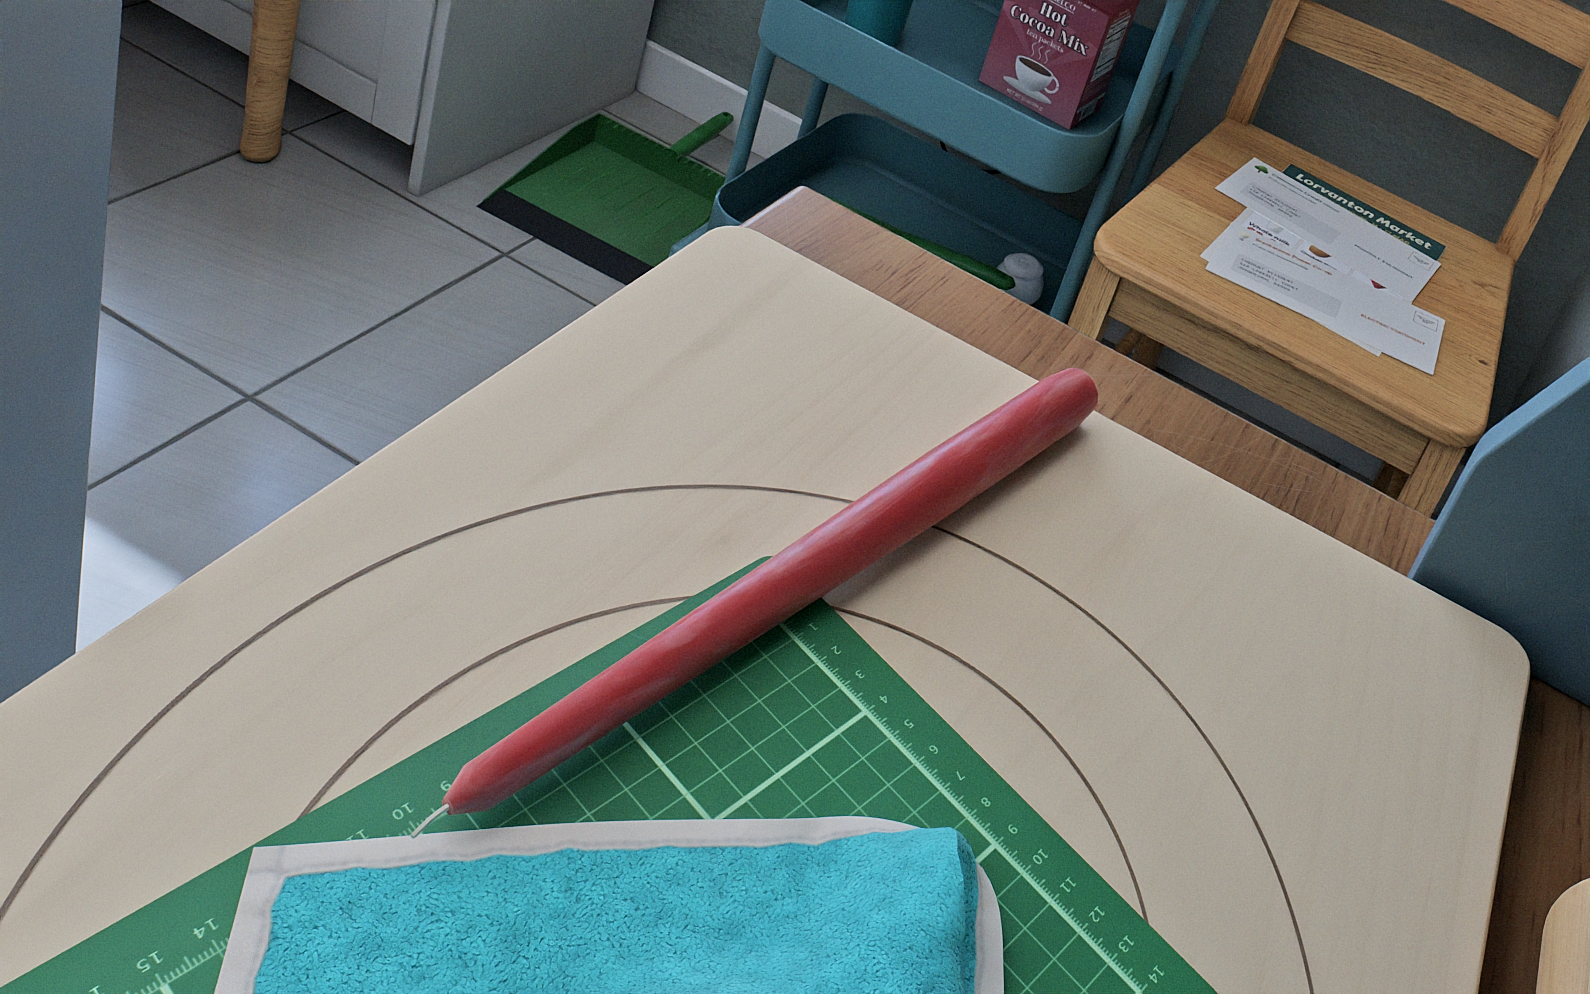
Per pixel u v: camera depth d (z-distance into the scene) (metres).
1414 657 0.492
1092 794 0.403
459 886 0.323
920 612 0.438
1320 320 1.425
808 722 0.390
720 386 0.490
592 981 0.315
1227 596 0.486
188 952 0.297
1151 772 0.416
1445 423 1.351
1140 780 0.413
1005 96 1.680
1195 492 0.526
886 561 0.450
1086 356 0.602
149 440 1.385
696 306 0.521
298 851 0.318
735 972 0.324
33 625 0.623
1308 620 0.490
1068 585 0.467
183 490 1.352
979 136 1.530
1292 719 0.451
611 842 0.343
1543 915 0.441
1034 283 1.802
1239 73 1.874
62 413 0.591
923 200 1.957
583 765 0.359
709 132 2.044
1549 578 0.514
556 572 0.407
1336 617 0.495
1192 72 1.894
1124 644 0.453
